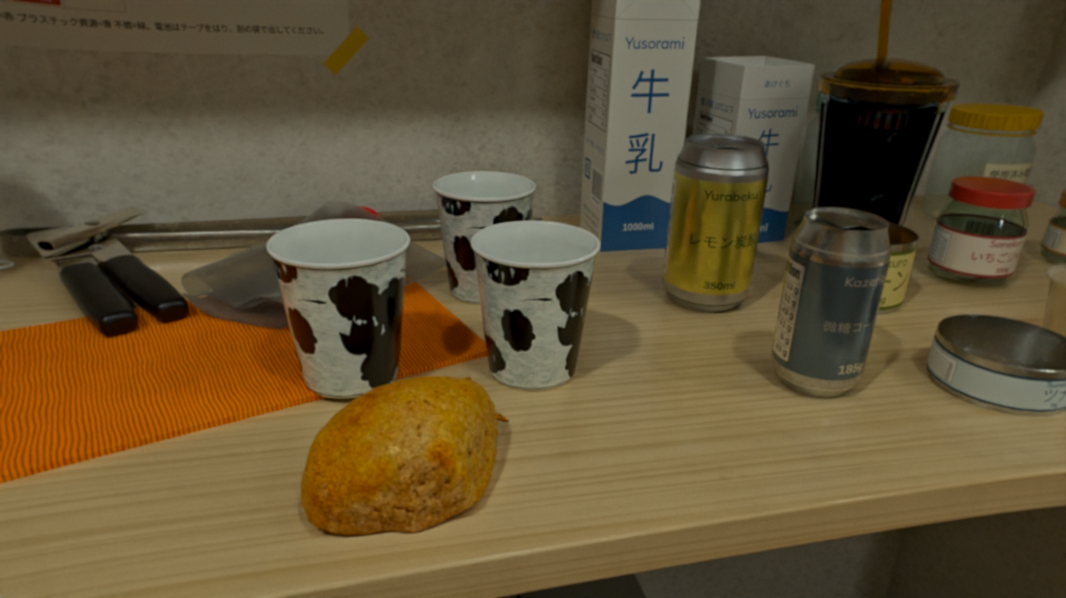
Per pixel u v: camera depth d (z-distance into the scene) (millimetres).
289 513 335
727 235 516
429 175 711
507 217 517
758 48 745
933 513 375
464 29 666
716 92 661
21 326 497
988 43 810
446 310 529
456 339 488
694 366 472
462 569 312
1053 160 835
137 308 518
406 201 716
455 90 685
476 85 689
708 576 1040
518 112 709
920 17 777
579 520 336
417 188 713
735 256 524
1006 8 798
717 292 533
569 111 721
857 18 759
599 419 412
